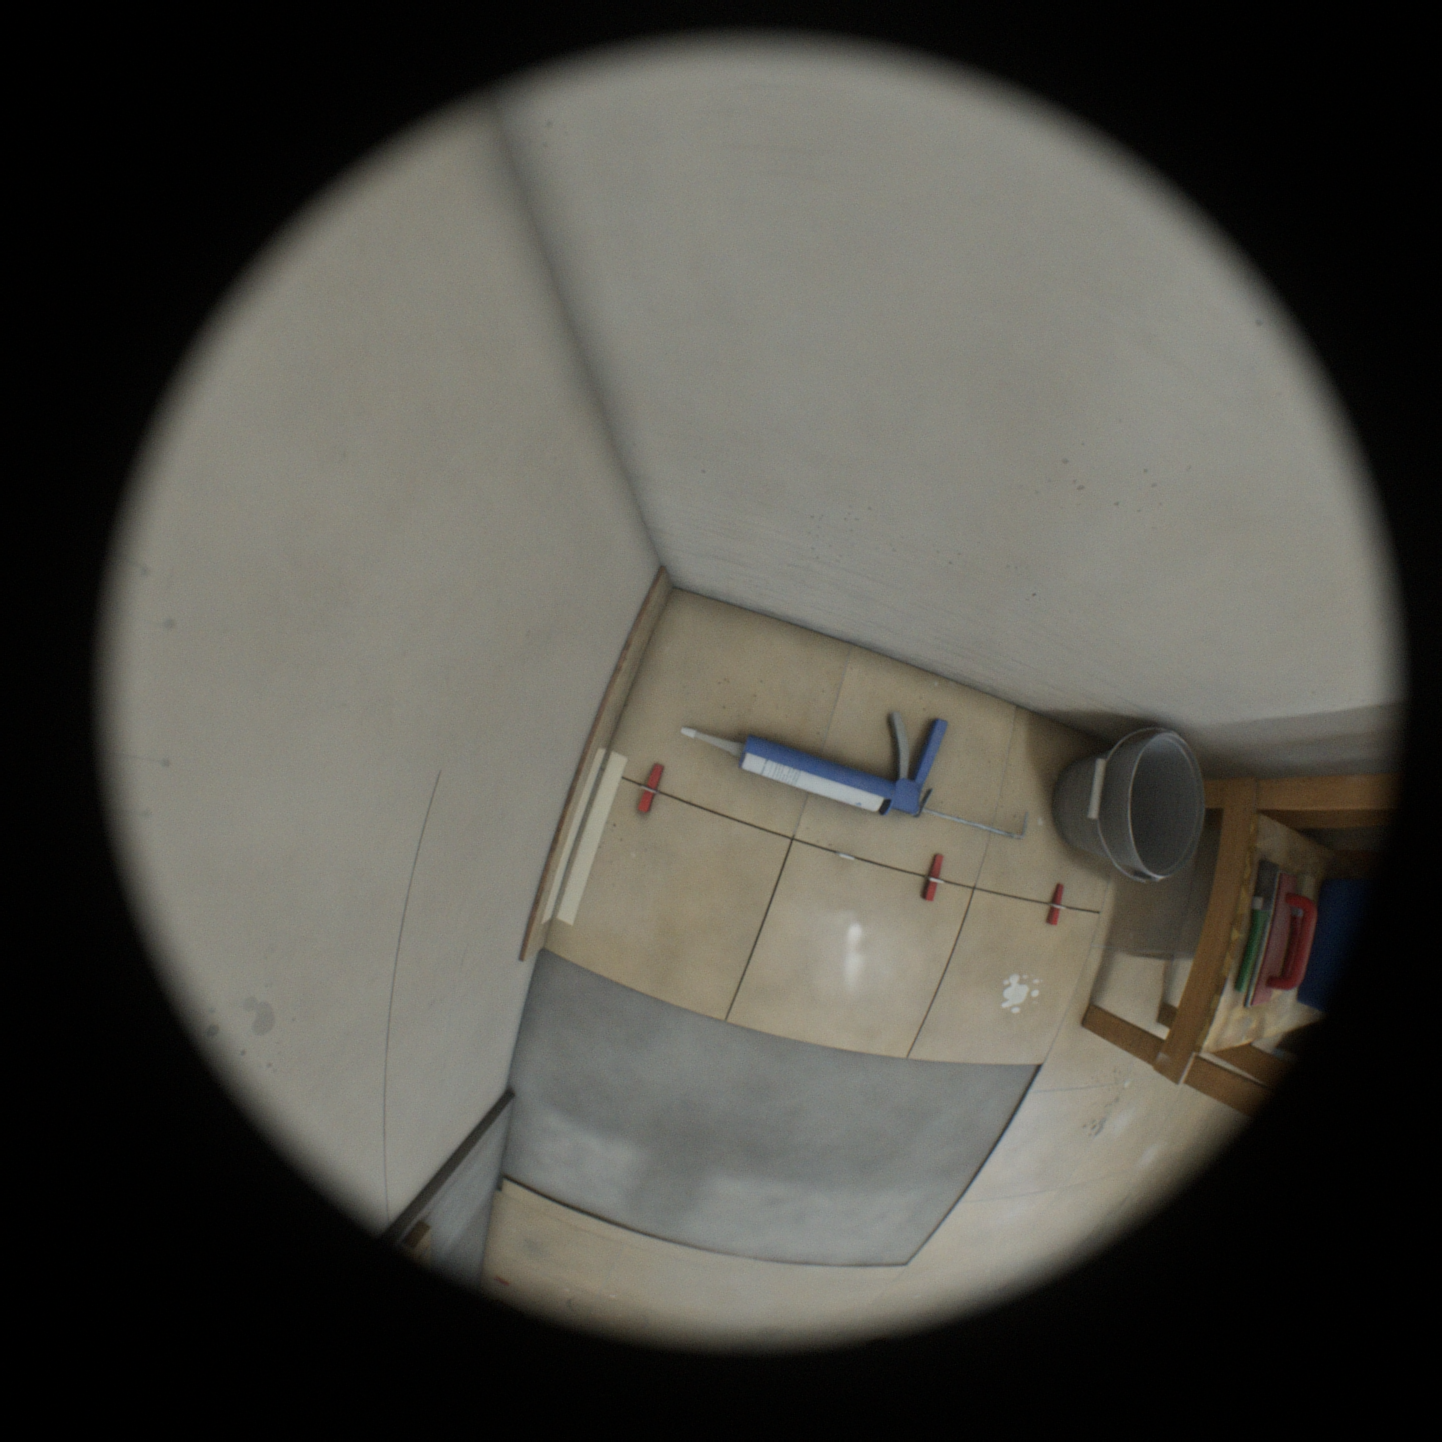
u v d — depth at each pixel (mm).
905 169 85
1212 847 554
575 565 374
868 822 587
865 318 171
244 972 91
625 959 537
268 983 105
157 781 59
